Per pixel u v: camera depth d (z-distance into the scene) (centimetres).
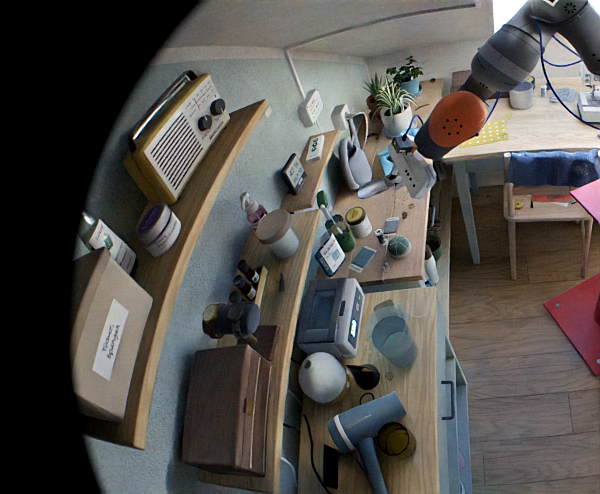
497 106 163.0
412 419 95.6
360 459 90.7
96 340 23.4
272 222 68.4
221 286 68.5
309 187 96.1
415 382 100.1
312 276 114.8
